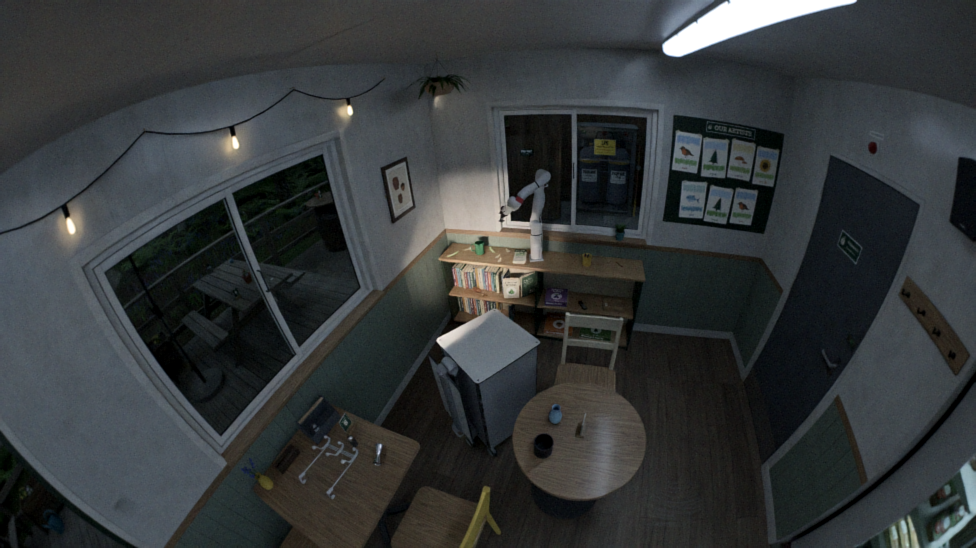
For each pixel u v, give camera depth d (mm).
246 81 988
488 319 1962
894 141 547
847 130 903
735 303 2394
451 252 2936
